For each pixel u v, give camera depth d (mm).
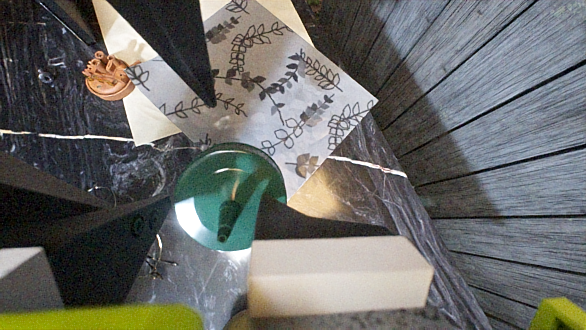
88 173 275
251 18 341
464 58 615
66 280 54
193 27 76
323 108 315
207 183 111
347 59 1140
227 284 257
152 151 287
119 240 74
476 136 669
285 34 339
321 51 338
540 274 652
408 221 288
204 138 293
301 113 311
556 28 435
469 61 605
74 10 294
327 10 1107
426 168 918
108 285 69
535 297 695
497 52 539
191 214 115
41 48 310
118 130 290
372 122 317
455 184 812
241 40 331
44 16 321
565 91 457
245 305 253
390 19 793
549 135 509
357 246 53
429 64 720
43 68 303
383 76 942
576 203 511
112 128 290
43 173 76
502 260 758
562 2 415
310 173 292
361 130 313
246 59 324
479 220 776
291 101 314
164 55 86
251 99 310
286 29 341
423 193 997
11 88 294
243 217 113
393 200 293
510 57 519
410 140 941
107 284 68
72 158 278
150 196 274
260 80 318
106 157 281
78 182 272
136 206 87
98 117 292
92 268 62
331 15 1108
